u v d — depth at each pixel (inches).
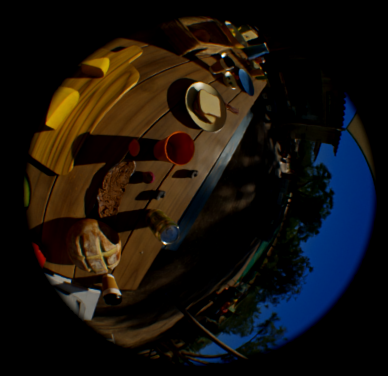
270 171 148.52
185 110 12.59
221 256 101.31
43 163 3.16
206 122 15.19
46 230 3.88
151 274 49.52
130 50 4.22
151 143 11.17
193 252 69.22
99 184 8.34
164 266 54.87
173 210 15.36
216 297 136.41
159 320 64.37
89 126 5.75
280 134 152.48
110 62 3.86
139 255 12.86
